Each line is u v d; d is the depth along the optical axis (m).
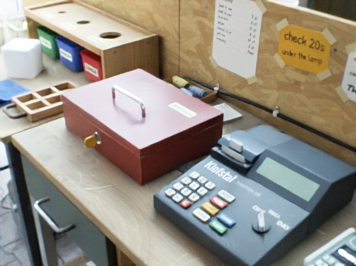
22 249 2.014
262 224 0.746
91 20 1.496
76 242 0.982
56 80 1.433
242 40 1.136
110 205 0.878
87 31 1.408
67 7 1.612
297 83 1.054
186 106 1.026
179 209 0.812
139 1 1.406
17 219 1.982
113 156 0.977
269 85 1.120
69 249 2.015
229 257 0.736
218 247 0.749
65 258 1.971
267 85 1.125
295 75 1.050
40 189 1.050
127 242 0.797
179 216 0.806
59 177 0.951
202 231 0.770
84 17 1.521
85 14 1.548
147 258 0.766
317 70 0.999
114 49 1.279
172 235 0.812
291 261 0.762
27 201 1.301
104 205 0.878
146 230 0.822
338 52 0.948
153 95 1.070
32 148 1.040
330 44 0.954
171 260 0.763
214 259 0.765
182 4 1.262
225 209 0.801
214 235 0.759
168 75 1.419
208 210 0.797
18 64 1.422
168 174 0.961
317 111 1.037
